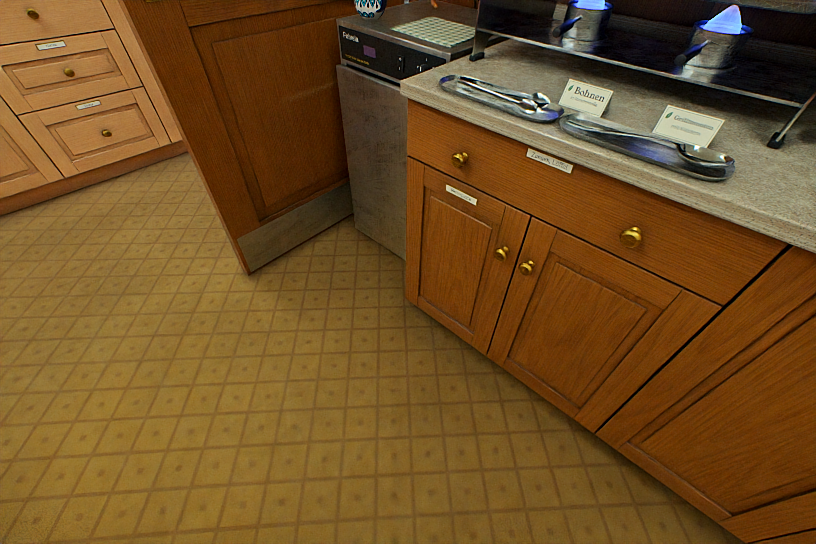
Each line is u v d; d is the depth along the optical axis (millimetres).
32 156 1686
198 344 1314
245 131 1222
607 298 767
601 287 762
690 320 671
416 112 839
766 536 825
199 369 1248
